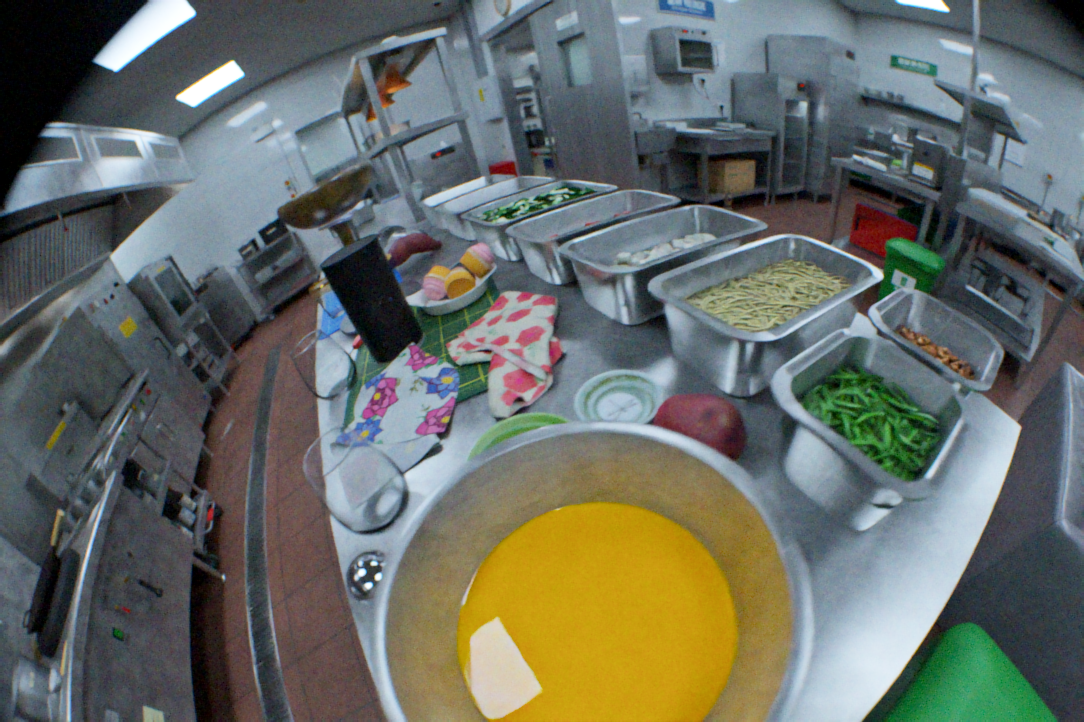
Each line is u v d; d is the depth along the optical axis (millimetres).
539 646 266
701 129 2446
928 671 338
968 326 322
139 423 1185
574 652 260
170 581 885
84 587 418
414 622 241
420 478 412
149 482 1051
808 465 303
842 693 230
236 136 1896
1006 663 298
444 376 510
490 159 3984
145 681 537
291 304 3592
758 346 344
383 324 509
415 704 196
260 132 2058
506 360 489
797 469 321
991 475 305
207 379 2322
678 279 419
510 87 2772
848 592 275
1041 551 349
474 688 250
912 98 2332
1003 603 445
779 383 287
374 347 535
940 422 278
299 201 424
